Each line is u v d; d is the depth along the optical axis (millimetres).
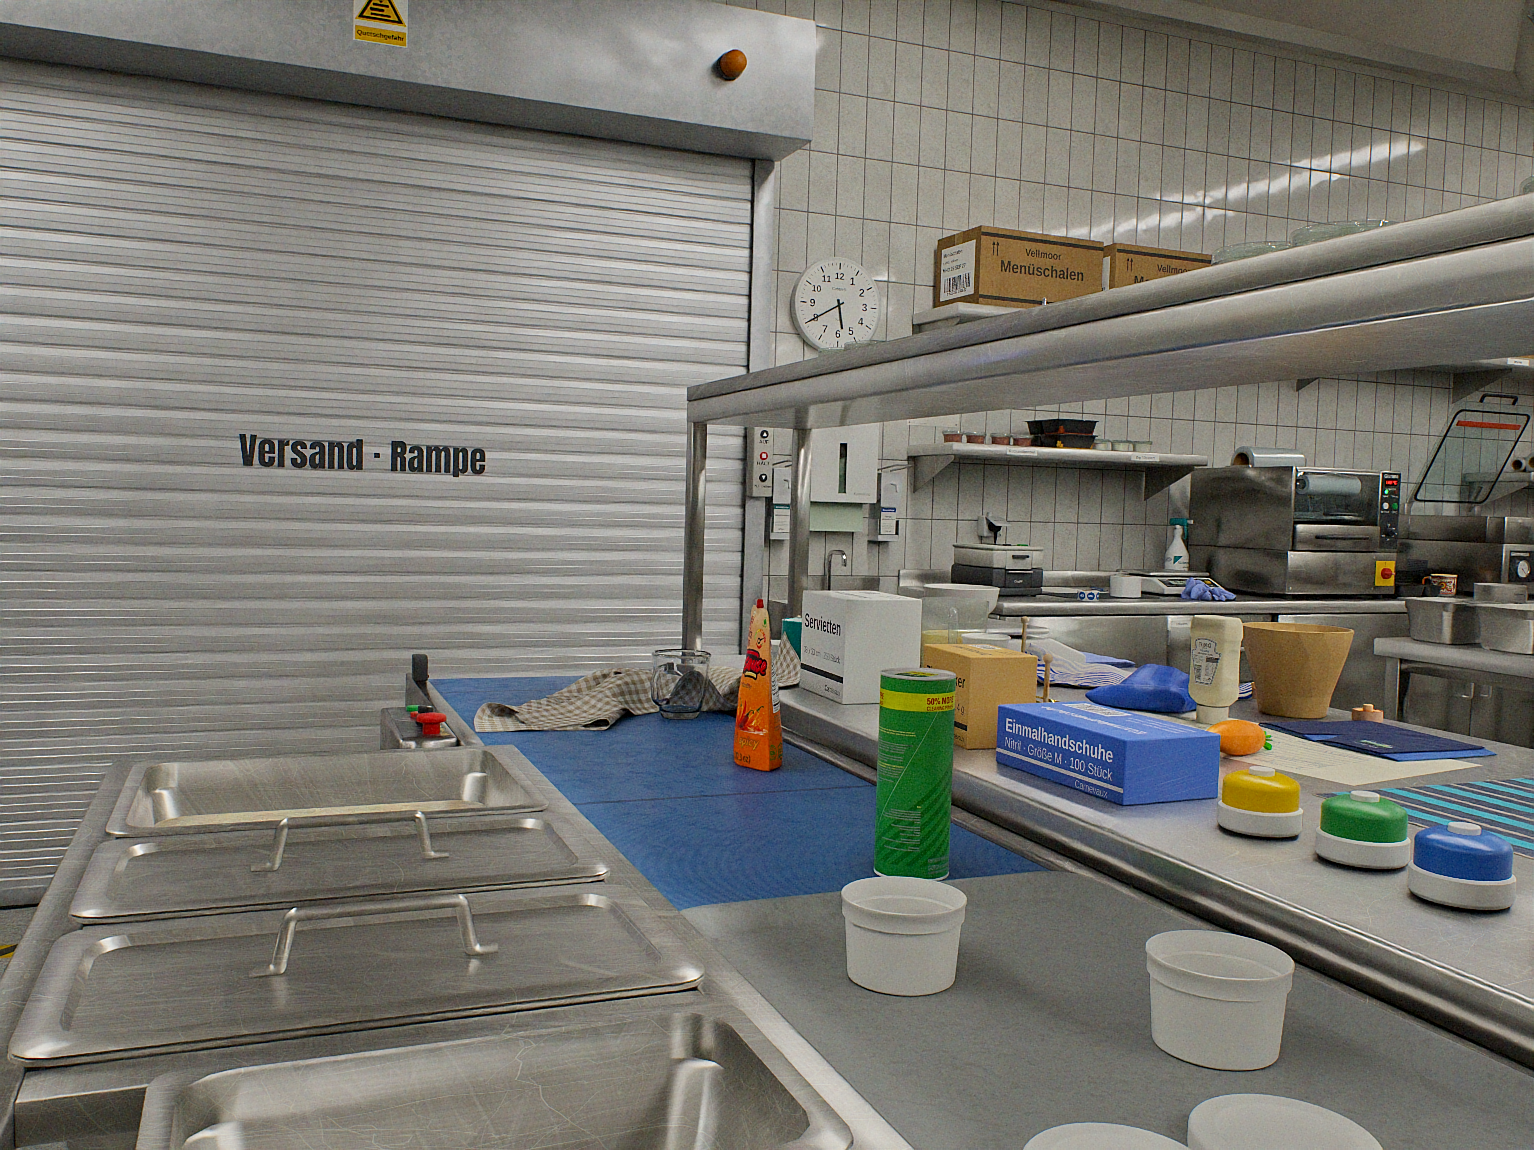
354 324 3789
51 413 3510
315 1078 567
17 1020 605
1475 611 2982
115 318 3555
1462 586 4973
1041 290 4369
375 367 3825
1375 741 1610
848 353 1672
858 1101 548
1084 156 4755
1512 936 887
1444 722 4694
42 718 3551
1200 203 4966
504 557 3999
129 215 3551
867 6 4391
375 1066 576
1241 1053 741
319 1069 567
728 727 1841
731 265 4216
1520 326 886
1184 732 1293
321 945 718
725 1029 618
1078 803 1251
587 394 4064
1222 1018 740
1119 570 4650
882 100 4435
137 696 3636
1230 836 1140
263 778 1192
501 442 3973
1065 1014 821
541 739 1708
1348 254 906
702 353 4197
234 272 3660
